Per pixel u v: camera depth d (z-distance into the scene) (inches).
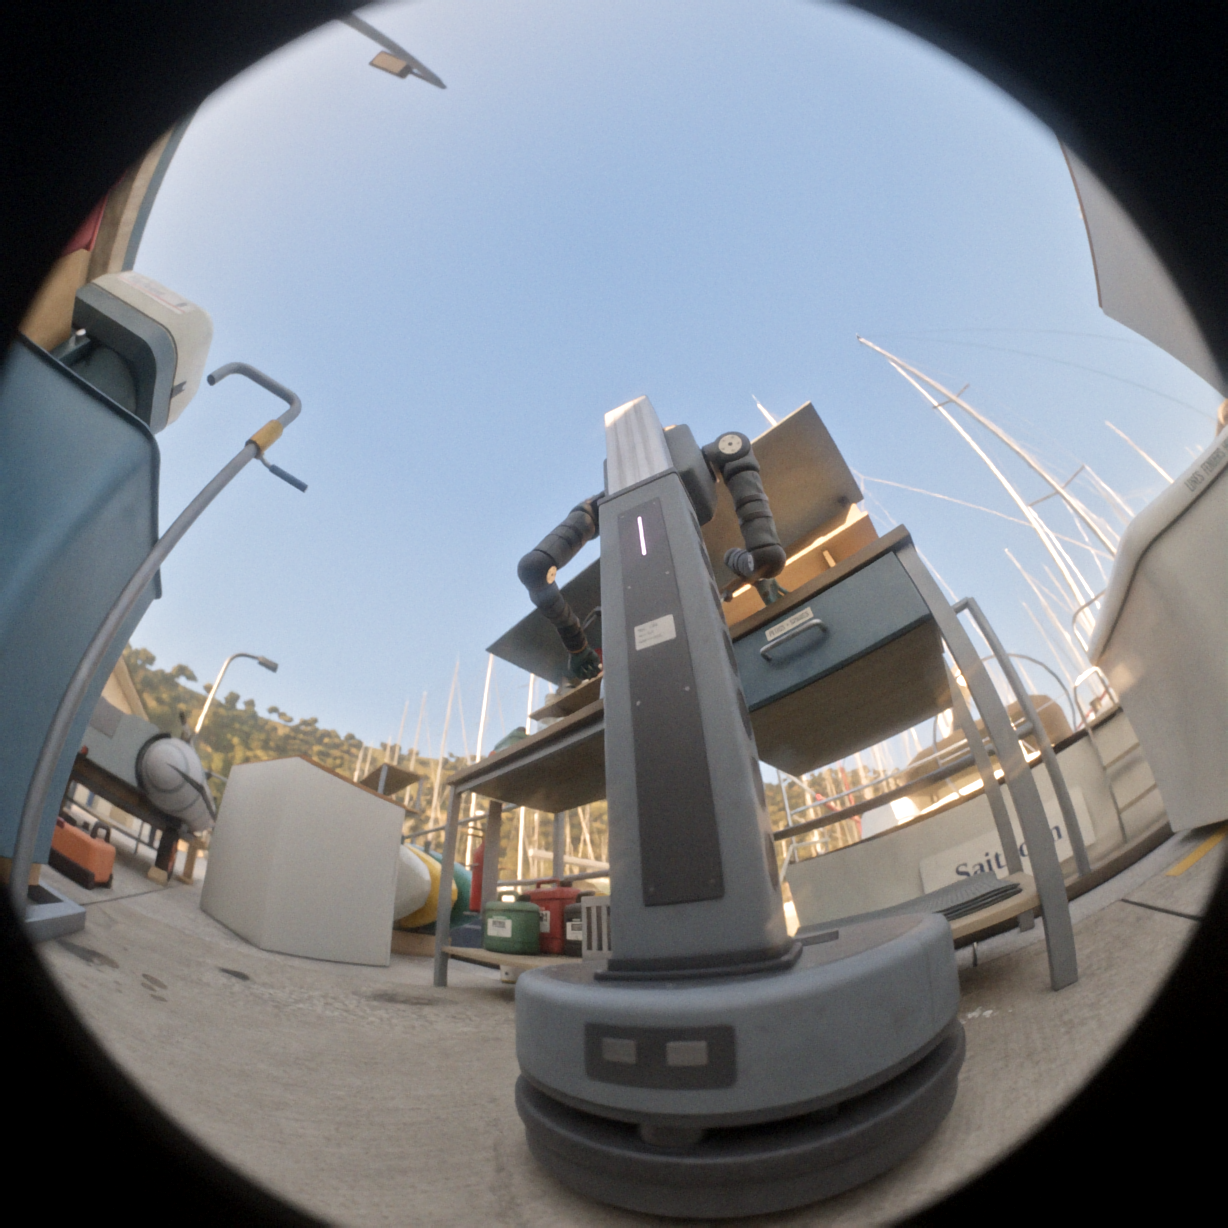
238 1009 12.75
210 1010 10.42
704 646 16.63
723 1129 5.43
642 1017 7.39
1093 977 6.05
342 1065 11.60
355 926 49.16
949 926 8.85
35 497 6.23
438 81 45.90
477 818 104.28
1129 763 35.24
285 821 46.04
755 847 11.40
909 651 27.39
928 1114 3.82
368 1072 11.84
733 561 40.69
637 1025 7.30
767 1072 5.58
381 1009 25.23
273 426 22.48
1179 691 10.79
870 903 64.98
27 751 6.38
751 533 33.48
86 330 9.79
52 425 6.82
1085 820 38.81
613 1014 7.74
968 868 53.36
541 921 54.38
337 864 51.54
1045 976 9.86
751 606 61.19
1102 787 38.69
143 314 13.74
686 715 15.19
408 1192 3.52
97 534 10.78
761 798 13.82
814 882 74.59
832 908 69.82
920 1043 5.34
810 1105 4.73
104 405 9.93
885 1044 5.44
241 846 45.63
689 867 11.91
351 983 32.29
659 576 19.99
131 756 45.12
